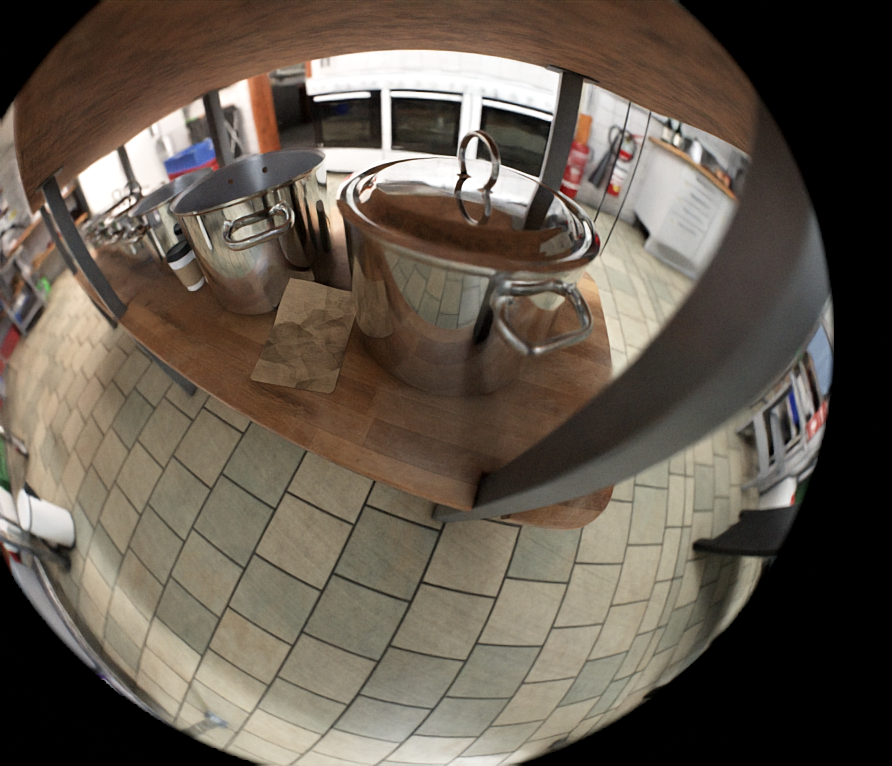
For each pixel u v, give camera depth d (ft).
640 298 3.601
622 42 0.179
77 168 1.136
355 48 1.025
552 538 1.714
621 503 1.767
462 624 1.323
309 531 1.872
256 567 1.616
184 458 2.174
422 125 4.957
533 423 1.091
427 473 0.987
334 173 6.701
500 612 1.351
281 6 0.266
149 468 2.038
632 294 3.655
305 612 1.400
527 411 1.129
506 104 3.830
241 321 1.491
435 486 0.954
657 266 4.359
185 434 2.346
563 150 1.169
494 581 1.550
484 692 0.765
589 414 0.395
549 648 0.978
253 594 1.444
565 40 0.355
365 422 1.126
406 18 0.472
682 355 0.193
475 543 1.786
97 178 5.036
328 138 6.117
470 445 1.051
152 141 6.715
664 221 3.832
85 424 2.201
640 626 0.721
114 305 1.502
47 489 1.317
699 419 0.169
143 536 1.544
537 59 0.760
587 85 3.548
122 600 0.902
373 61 5.124
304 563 1.690
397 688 0.899
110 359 2.923
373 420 1.131
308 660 1.072
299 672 0.963
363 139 5.556
